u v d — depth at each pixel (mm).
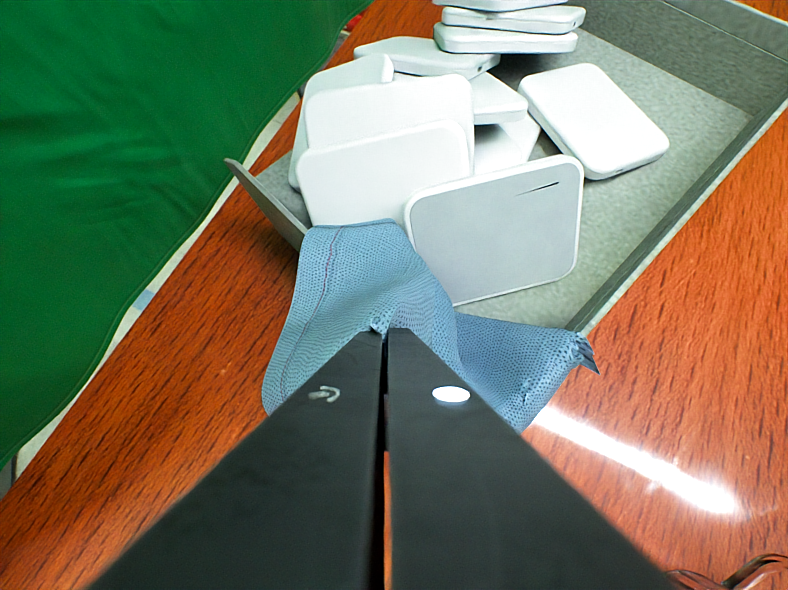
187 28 277
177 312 321
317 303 174
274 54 362
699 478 248
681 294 295
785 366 270
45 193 231
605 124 253
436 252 202
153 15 250
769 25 231
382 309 102
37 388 268
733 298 291
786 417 258
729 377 270
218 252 341
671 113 274
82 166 242
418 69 253
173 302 325
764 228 311
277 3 337
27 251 237
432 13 445
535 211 198
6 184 212
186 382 297
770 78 247
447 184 185
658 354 279
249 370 297
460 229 197
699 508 241
